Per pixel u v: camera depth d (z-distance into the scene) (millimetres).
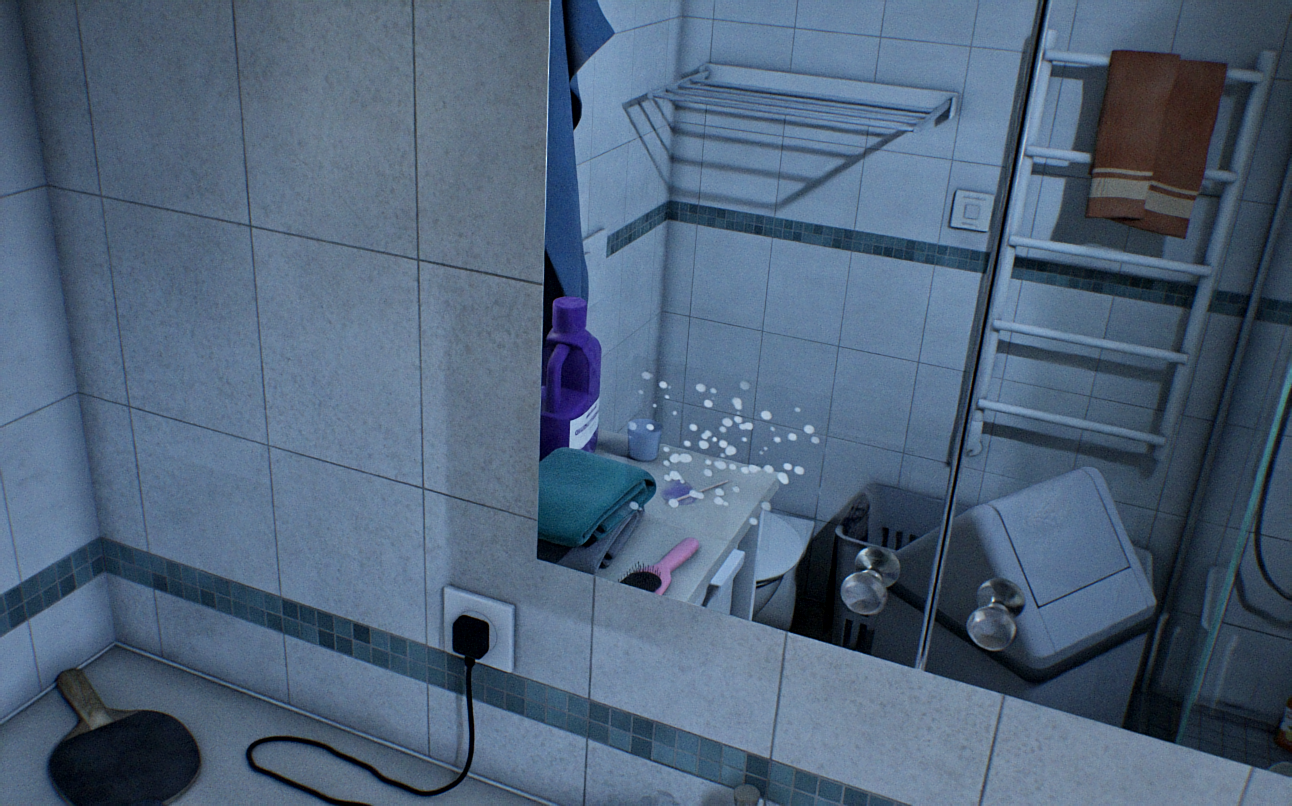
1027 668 886
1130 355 775
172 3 1178
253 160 1208
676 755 1264
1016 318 796
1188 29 696
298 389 1296
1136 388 781
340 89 1134
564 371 959
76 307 1392
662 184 866
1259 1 676
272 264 1247
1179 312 753
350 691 1440
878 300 831
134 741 1409
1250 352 745
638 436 952
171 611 1525
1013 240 779
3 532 1390
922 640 918
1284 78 685
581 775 1332
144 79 1228
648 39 831
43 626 1476
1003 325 802
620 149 869
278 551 1402
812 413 883
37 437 1405
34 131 1312
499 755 1374
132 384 1401
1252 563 791
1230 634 815
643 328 915
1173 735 858
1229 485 779
